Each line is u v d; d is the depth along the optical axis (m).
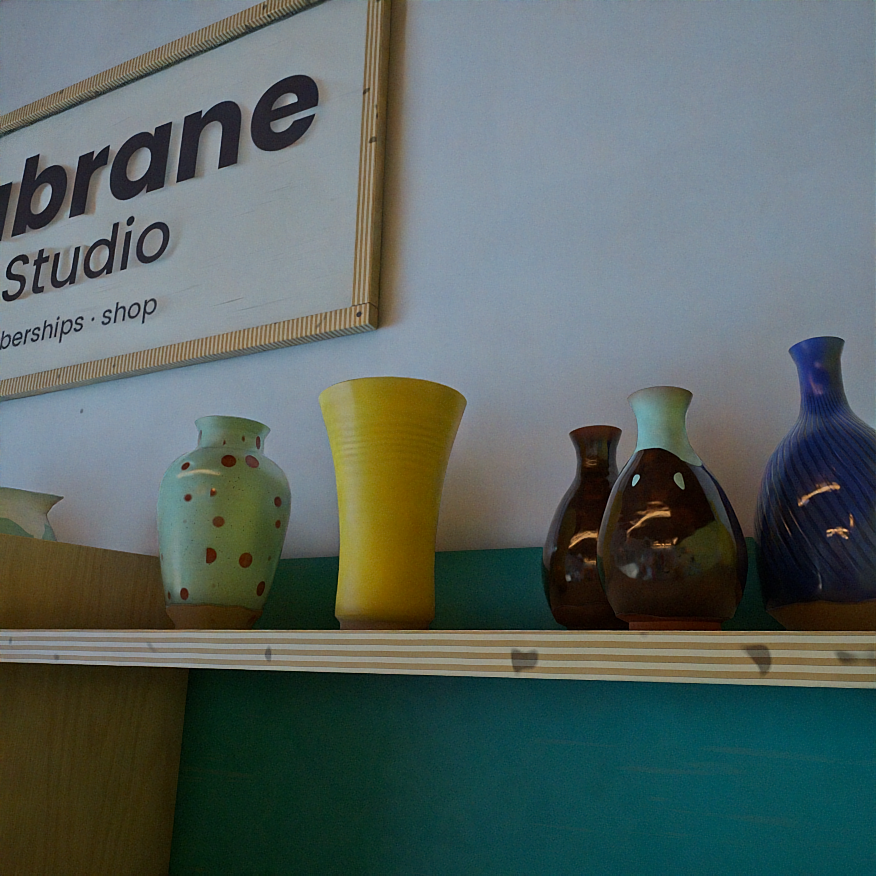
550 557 0.568
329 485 0.807
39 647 0.555
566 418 0.708
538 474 0.706
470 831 0.644
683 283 0.691
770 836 0.549
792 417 0.621
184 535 0.634
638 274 0.712
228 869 0.736
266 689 0.768
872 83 0.661
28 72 1.300
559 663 0.387
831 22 0.691
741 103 0.710
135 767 0.742
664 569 0.429
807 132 0.676
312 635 0.456
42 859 0.647
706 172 0.708
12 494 0.780
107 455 0.971
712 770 0.576
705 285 0.681
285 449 0.846
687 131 0.727
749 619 0.590
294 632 0.462
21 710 0.644
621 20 0.793
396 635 0.431
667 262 0.703
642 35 0.777
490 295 0.778
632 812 0.593
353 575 0.538
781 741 0.561
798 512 0.478
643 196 0.730
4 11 1.393
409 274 0.831
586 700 0.629
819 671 0.336
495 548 0.706
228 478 0.643
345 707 0.724
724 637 0.356
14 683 0.641
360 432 0.552
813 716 0.556
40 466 1.024
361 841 0.684
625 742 0.608
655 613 0.434
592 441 0.596
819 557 0.463
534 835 0.620
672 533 0.432
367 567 0.535
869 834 0.524
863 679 0.328
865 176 0.644
